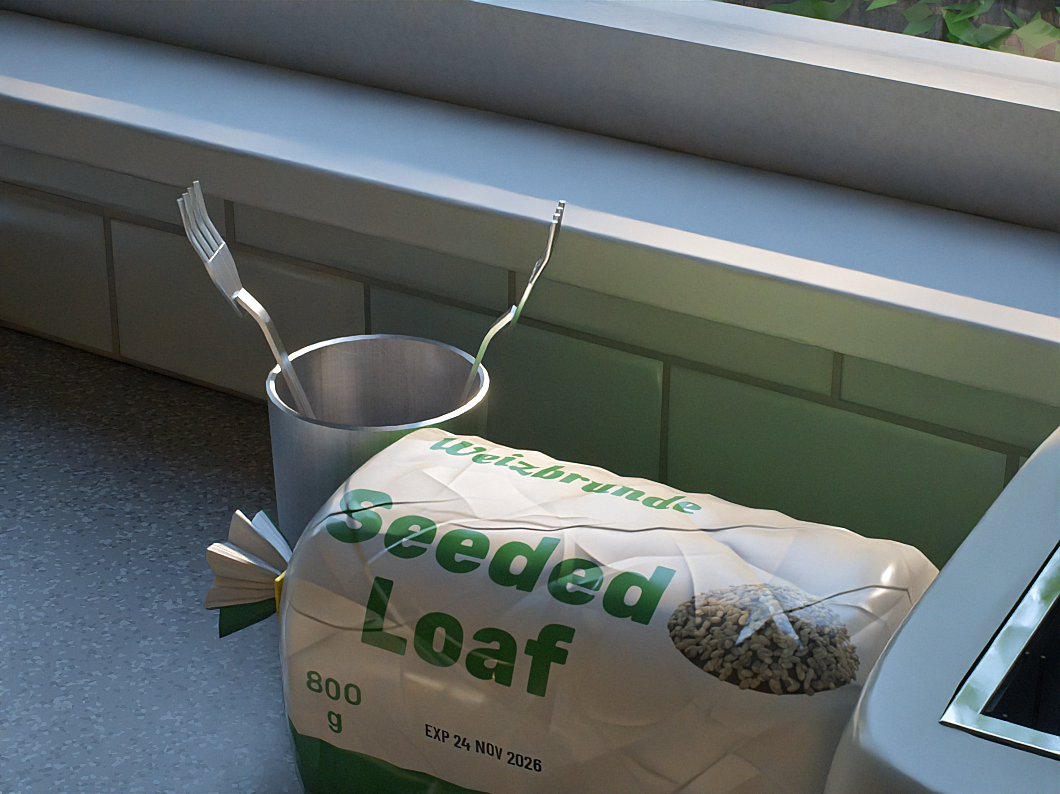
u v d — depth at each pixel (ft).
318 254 3.375
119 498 3.289
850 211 3.059
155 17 3.707
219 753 2.723
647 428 3.173
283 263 3.426
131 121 3.359
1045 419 2.838
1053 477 2.036
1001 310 2.769
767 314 2.882
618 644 2.285
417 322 3.322
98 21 3.777
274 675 2.877
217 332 3.546
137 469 3.370
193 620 2.993
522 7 3.337
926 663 1.760
